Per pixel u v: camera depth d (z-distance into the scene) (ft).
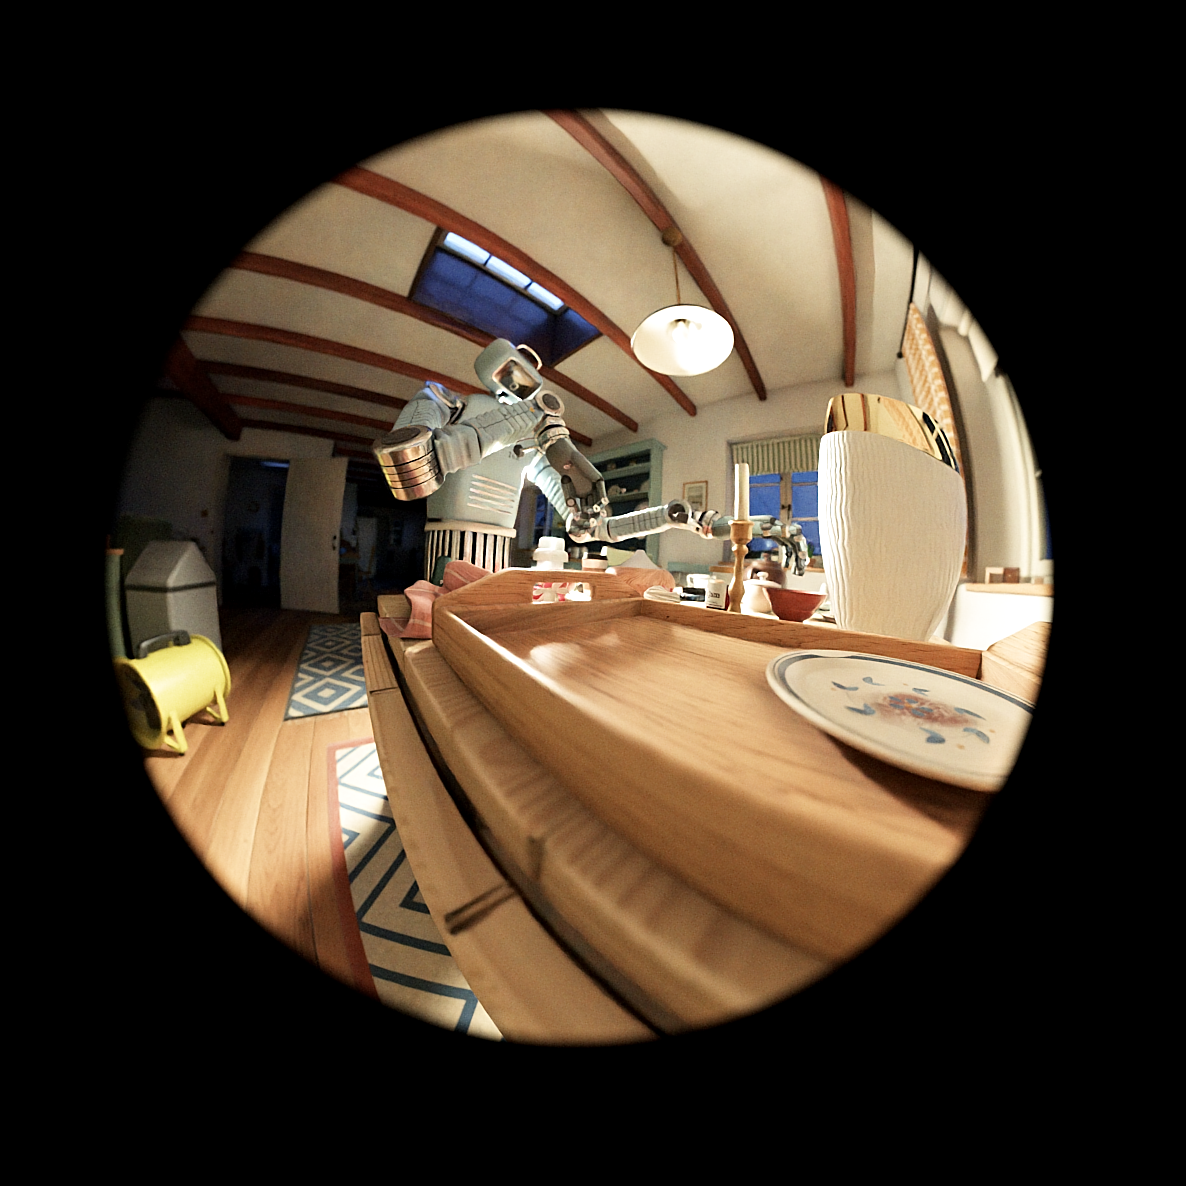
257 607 7.913
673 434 7.982
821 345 3.716
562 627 0.993
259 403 5.366
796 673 0.493
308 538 8.623
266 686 3.412
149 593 1.681
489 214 2.170
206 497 5.873
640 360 2.804
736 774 0.262
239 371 3.730
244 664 3.806
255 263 1.505
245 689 3.077
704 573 7.069
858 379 4.066
